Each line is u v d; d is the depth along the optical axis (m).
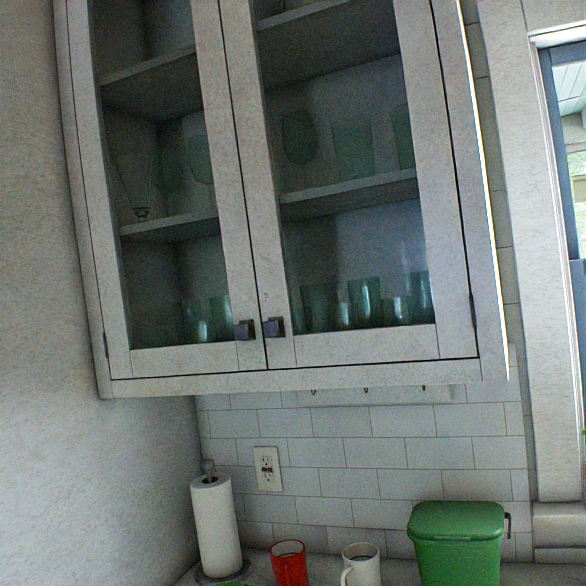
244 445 1.363
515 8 1.032
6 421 0.884
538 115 1.035
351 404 1.242
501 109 1.061
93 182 1.060
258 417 1.341
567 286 1.080
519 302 1.094
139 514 1.165
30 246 0.979
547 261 1.049
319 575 1.200
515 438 1.106
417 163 0.813
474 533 0.951
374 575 1.076
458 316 0.806
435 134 0.800
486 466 1.133
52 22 1.077
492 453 1.127
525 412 1.103
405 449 1.200
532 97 1.036
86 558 1.002
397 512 1.217
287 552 1.201
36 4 1.035
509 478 1.116
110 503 1.088
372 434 1.227
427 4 0.789
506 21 1.042
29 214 0.984
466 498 1.154
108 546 1.063
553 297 1.049
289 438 1.311
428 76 0.798
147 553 1.170
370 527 1.245
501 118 1.062
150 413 1.243
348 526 1.267
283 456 1.321
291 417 1.305
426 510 1.075
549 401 1.065
